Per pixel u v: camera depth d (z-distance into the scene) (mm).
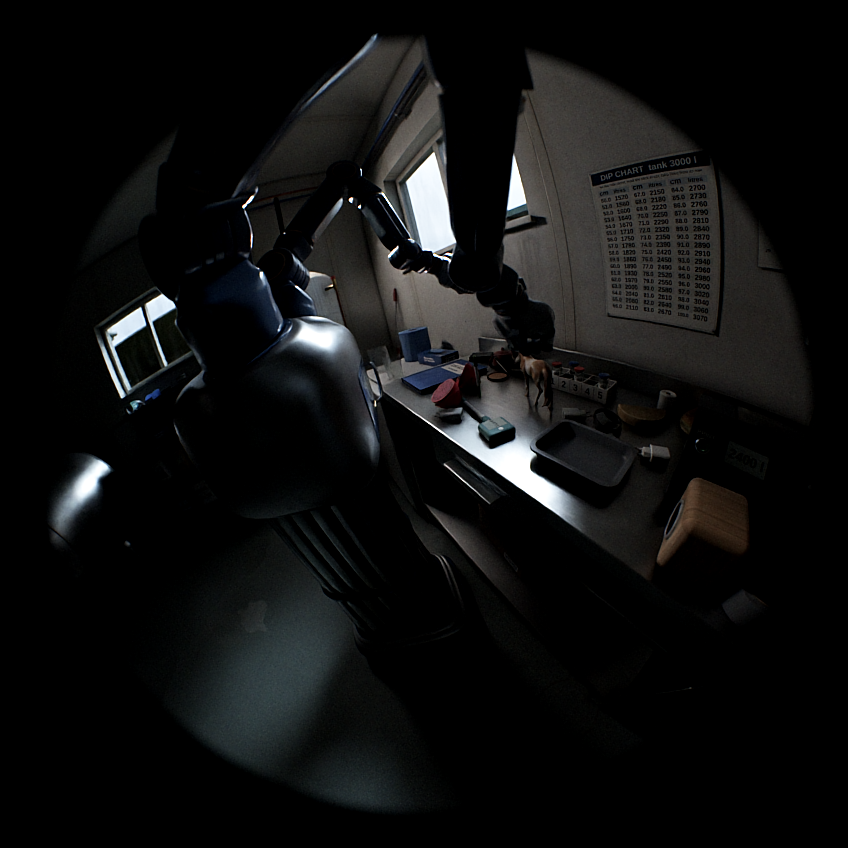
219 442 269
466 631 746
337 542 454
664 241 329
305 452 308
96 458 940
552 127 346
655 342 495
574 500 351
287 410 277
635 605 231
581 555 338
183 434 254
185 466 1589
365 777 291
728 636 80
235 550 1420
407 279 1656
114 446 1250
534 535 458
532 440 472
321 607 1026
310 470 322
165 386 1479
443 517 1245
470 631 752
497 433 535
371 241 1886
